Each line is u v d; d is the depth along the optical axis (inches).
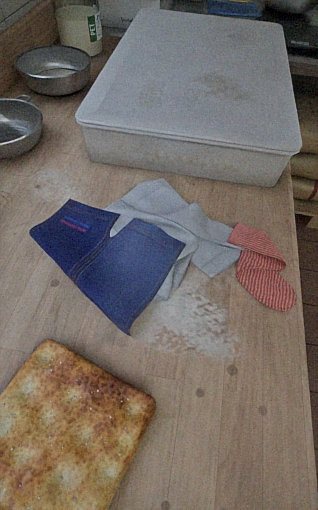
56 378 13.50
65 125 27.02
